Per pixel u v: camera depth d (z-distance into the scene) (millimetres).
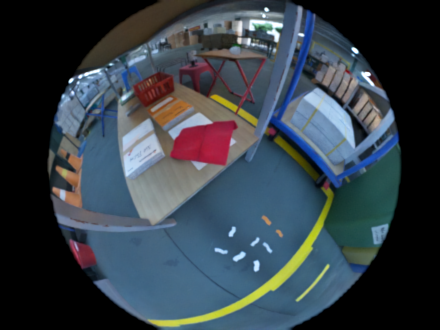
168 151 380
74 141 582
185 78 1133
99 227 83
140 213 278
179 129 425
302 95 664
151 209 289
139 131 381
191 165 357
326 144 367
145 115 486
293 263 349
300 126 444
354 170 238
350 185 365
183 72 762
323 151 402
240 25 4317
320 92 434
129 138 366
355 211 222
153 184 325
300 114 404
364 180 242
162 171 346
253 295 271
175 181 332
